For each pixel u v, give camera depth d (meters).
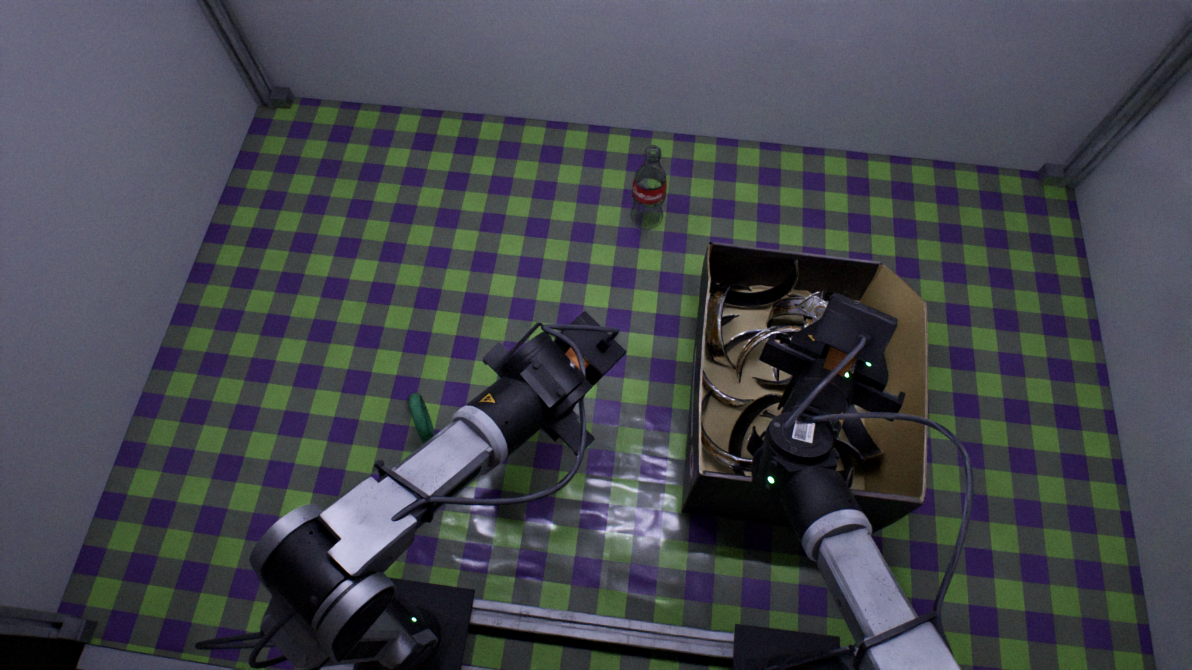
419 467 0.590
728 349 1.093
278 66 1.256
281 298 1.151
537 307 1.144
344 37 1.177
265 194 1.234
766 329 1.061
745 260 1.093
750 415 1.041
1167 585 0.922
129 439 1.054
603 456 1.044
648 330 1.127
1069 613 0.953
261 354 1.111
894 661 0.515
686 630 0.919
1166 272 0.992
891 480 0.936
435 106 1.302
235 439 1.054
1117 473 1.032
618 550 0.990
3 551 0.856
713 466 1.033
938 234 1.200
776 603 0.961
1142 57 1.014
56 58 0.855
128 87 0.982
